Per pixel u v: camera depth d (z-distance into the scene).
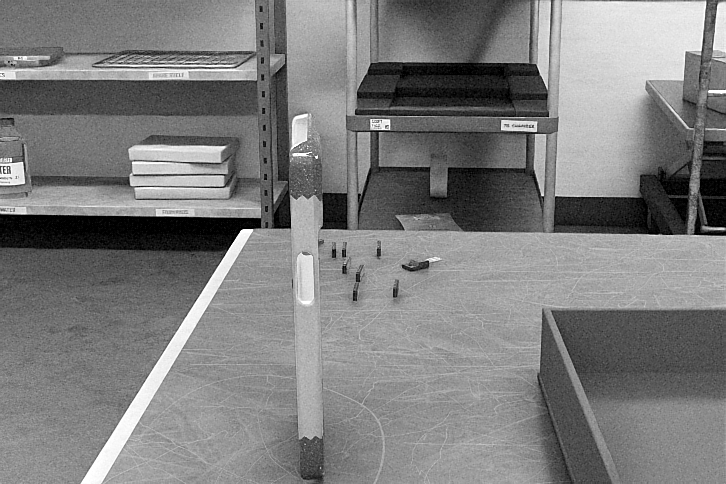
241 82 4.034
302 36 3.976
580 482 0.496
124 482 0.519
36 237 3.974
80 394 2.735
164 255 3.772
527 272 0.800
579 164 4.025
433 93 3.415
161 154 3.755
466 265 0.816
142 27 4.008
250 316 0.721
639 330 0.613
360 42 3.967
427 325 0.705
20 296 3.397
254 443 0.556
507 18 3.910
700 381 0.606
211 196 3.789
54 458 2.425
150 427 0.572
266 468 0.532
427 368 0.642
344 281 0.784
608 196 4.047
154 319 3.211
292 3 3.949
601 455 0.450
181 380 0.627
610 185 4.037
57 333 3.112
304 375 0.499
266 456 0.543
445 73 3.827
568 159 4.023
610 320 0.611
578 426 0.501
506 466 0.532
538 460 0.537
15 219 4.193
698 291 0.761
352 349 0.669
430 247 0.857
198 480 0.521
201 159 3.738
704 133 3.058
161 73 3.595
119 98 4.081
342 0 3.934
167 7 3.983
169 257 3.751
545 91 3.338
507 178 3.908
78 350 2.996
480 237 0.881
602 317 0.611
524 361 0.650
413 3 3.919
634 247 0.854
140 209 3.718
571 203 4.060
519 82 3.493
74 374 2.848
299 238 0.483
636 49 3.906
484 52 3.946
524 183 3.841
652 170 4.012
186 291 3.434
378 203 3.606
